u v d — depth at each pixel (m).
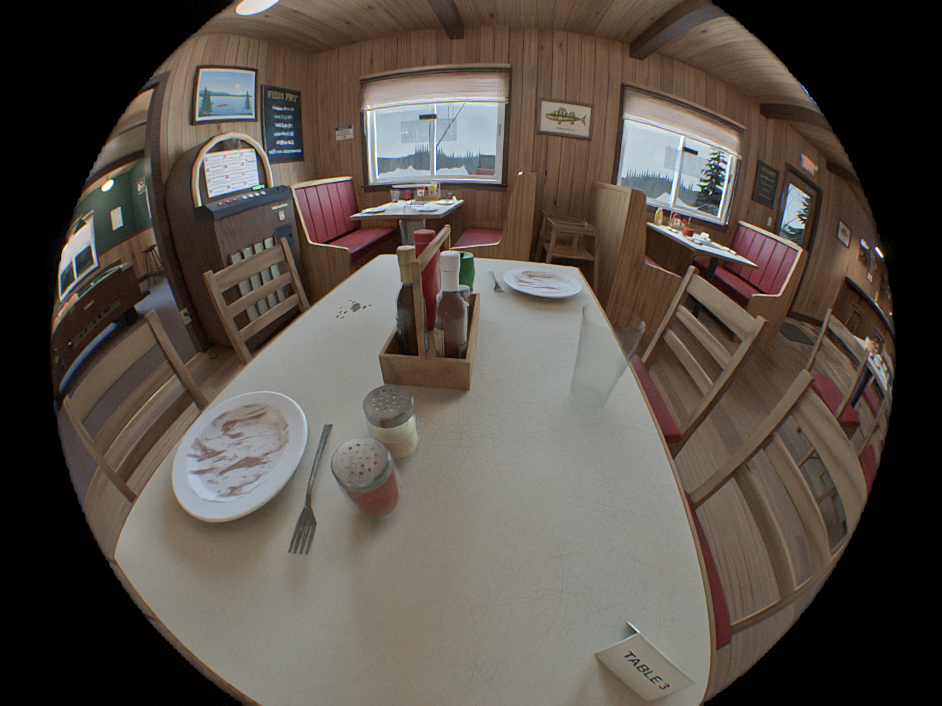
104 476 0.661
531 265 0.971
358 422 0.383
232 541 0.214
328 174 2.799
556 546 0.250
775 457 0.363
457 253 0.374
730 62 1.033
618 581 0.211
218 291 0.731
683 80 1.678
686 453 1.169
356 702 0.110
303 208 2.085
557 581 0.219
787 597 0.169
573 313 0.677
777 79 0.686
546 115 2.236
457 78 2.077
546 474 0.324
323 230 2.404
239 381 0.433
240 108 1.436
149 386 0.459
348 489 0.226
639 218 1.716
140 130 1.312
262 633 0.142
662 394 1.535
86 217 1.514
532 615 0.193
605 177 2.504
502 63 1.982
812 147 1.342
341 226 2.693
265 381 0.439
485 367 0.495
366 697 0.117
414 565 0.232
